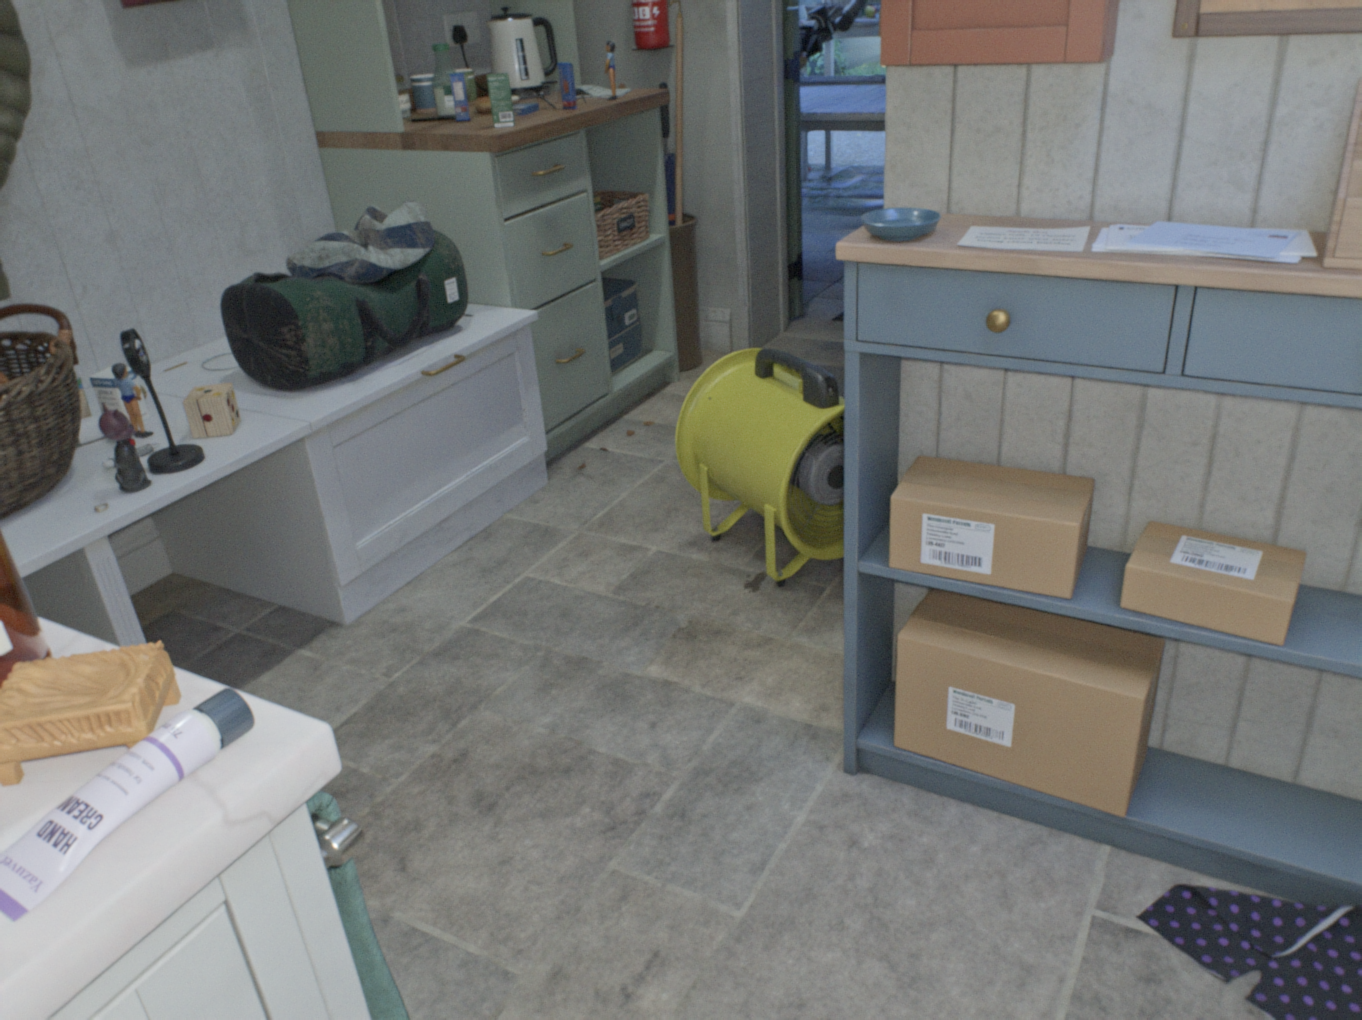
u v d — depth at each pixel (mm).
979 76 1404
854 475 1549
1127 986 1417
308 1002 570
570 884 1635
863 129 3879
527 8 3183
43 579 1905
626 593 2372
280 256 2730
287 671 2188
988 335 1358
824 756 1855
